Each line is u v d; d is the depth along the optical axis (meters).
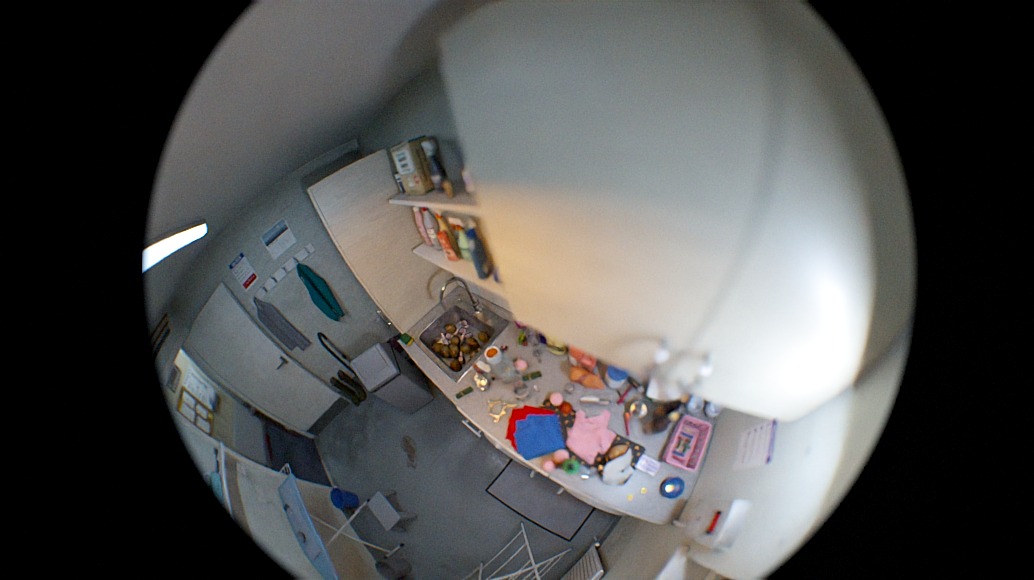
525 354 1.140
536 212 0.342
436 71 0.558
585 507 0.917
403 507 0.894
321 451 1.129
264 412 0.737
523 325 1.235
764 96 0.071
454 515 0.909
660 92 0.140
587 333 0.466
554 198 0.305
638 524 0.522
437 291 1.530
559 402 0.867
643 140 0.184
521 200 0.345
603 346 0.461
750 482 0.183
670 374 0.376
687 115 0.139
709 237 0.197
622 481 0.546
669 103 0.142
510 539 0.751
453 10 0.236
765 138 0.096
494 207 0.394
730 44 0.060
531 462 0.694
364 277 1.038
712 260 0.208
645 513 0.407
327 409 1.434
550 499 1.014
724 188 0.156
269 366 0.887
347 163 1.400
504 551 0.658
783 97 0.056
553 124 0.231
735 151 0.127
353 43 0.195
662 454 0.595
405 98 0.735
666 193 0.204
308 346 1.396
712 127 0.129
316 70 0.197
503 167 0.322
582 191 0.271
